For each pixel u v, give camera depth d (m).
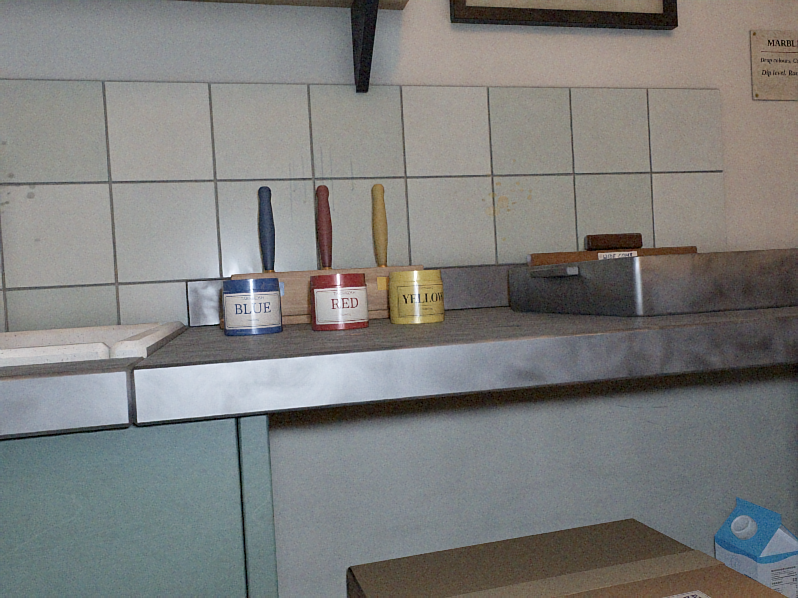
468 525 1.165
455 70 1.155
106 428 0.455
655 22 1.217
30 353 0.526
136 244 1.031
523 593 0.839
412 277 0.780
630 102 1.220
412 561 0.956
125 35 1.035
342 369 0.488
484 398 1.170
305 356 0.482
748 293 0.694
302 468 1.100
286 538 1.095
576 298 0.781
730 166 1.279
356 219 1.108
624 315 0.689
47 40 1.010
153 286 1.037
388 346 0.500
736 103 1.281
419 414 1.144
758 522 1.108
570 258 1.095
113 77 1.031
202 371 0.466
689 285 0.678
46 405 0.444
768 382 1.301
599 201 1.208
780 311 0.645
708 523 1.273
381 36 1.125
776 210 1.303
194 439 0.494
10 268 0.992
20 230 0.995
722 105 1.274
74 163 1.011
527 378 0.521
